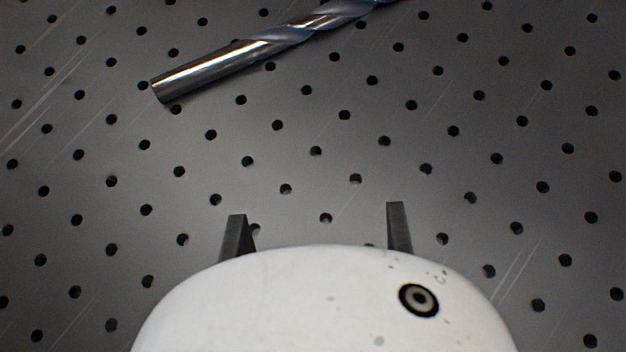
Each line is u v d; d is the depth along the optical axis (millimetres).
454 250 220
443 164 234
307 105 248
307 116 246
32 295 225
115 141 248
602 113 237
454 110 242
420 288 76
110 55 265
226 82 255
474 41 254
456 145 236
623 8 255
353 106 246
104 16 274
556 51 250
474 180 230
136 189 239
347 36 260
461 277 86
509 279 215
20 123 255
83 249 231
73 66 264
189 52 263
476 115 241
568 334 206
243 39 249
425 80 249
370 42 258
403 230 104
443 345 68
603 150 231
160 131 248
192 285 85
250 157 242
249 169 239
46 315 222
